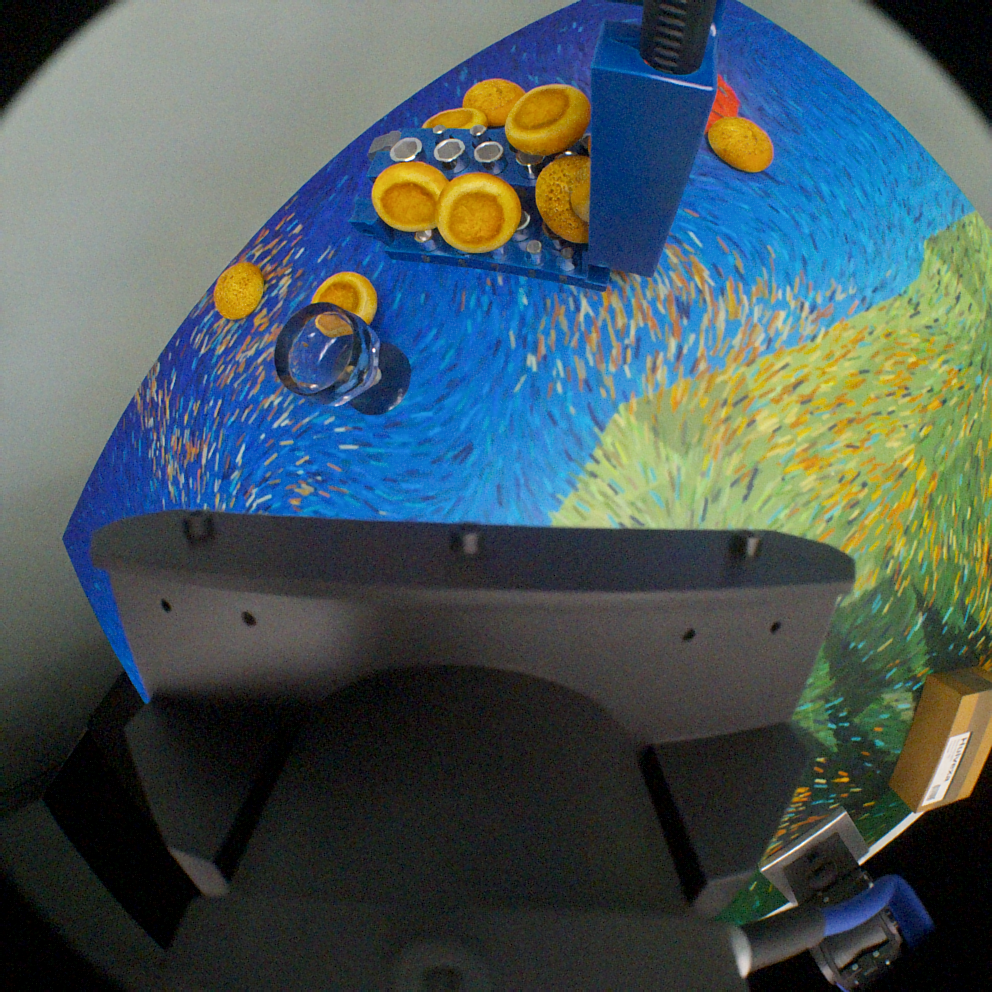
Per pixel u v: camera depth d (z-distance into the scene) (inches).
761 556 2.05
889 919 6.87
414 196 13.01
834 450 13.83
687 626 2.14
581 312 15.47
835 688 13.96
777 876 13.80
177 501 19.35
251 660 2.17
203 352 18.76
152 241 16.32
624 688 2.23
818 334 13.73
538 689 2.07
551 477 15.92
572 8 14.51
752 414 14.45
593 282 14.71
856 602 13.76
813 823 14.02
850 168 12.64
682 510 15.09
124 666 21.19
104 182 11.57
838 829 13.21
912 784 11.46
